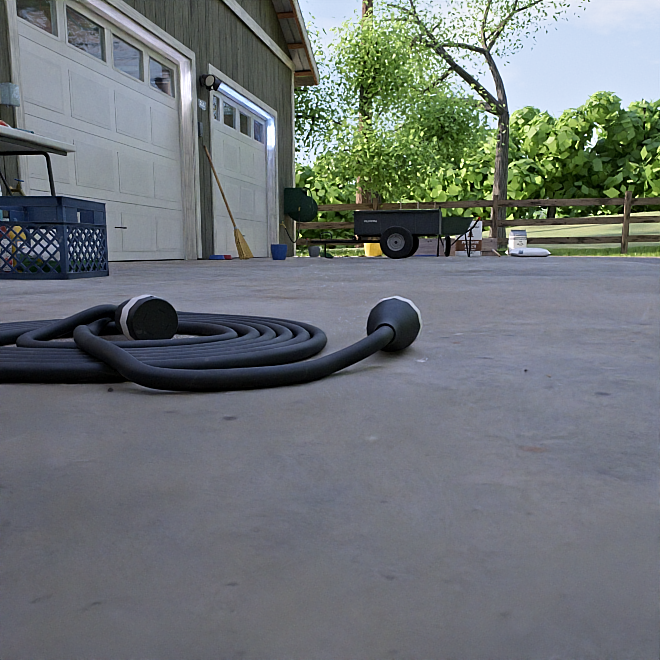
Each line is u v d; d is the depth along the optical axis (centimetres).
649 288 157.9
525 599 17.8
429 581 18.8
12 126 435.8
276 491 25.7
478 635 16.2
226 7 797.3
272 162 1001.3
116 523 22.9
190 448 31.4
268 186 1007.5
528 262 496.2
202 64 731.0
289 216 1087.2
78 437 33.4
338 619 16.9
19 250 220.3
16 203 218.3
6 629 16.6
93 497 25.3
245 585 18.6
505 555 20.4
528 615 17.1
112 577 19.1
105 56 567.0
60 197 216.5
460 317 92.3
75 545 21.2
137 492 25.7
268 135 997.2
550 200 1274.7
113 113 580.2
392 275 250.8
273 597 17.9
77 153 528.3
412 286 172.9
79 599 18.0
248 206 928.0
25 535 22.0
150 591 18.3
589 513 23.6
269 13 960.7
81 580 19.0
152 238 653.4
